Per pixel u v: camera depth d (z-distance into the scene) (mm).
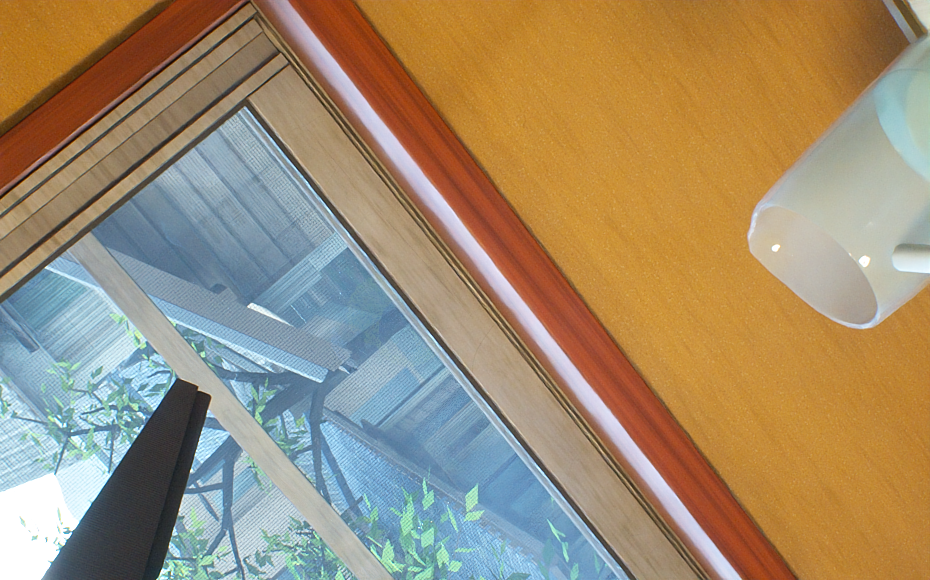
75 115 808
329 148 941
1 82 810
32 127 800
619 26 941
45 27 817
